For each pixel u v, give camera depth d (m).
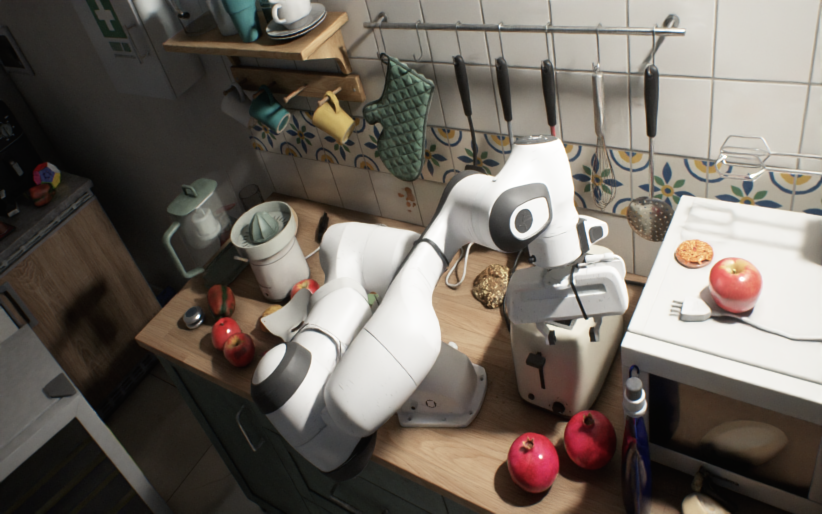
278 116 1.758
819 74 1.034
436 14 1.375
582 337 1.168
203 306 1.828
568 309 1.067
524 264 1.610
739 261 0.993
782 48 1.042
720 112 1.159
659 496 1.125
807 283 1.011
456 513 1.332
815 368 0.909
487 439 1.293
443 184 1.672
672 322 1.028
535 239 1.016
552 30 1.202
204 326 1.766
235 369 1.619
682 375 0.989
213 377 1.624
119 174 2.771
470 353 1.458
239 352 1.572
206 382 1.750
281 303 1.749
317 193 2.013
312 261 1.841
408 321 0.894
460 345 1.482
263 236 1.659
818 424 0.899
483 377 1.391
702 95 1.159
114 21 1.837
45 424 1.651
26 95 2.824
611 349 1.304
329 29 1.471
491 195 0.948
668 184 1.302
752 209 1.151
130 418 2.856
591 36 1.211
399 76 1.442
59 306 2.577
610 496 1.148
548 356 1.193
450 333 1.516
